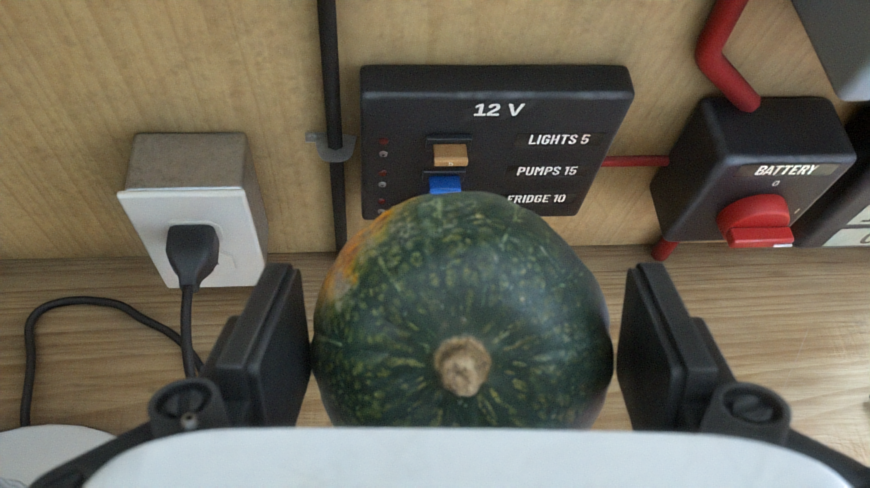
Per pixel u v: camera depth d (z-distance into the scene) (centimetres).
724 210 43.0
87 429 45.5
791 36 37.7
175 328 50.9
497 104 37.1
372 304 14.7
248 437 9.0
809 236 48.7
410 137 39.1
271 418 13.3
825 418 51.3
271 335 13.3
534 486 8.1
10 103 37.9
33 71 36.0
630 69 39.1
